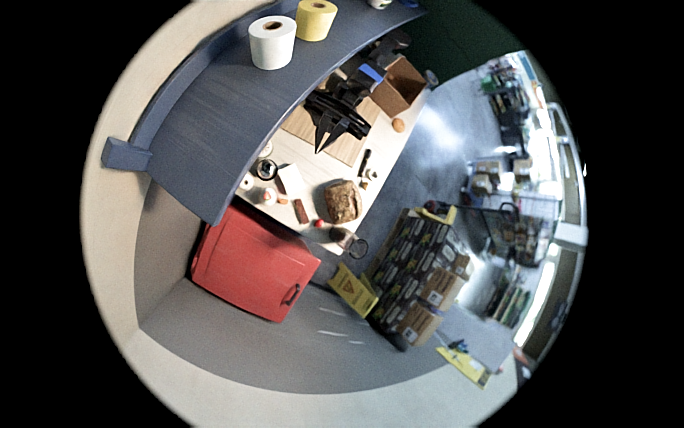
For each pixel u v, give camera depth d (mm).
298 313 935
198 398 121
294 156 580
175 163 143
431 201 1835
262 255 608
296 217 614
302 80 181
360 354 787
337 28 174
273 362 461
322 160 615
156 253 266
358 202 592
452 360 962
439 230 1220
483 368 778
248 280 600
